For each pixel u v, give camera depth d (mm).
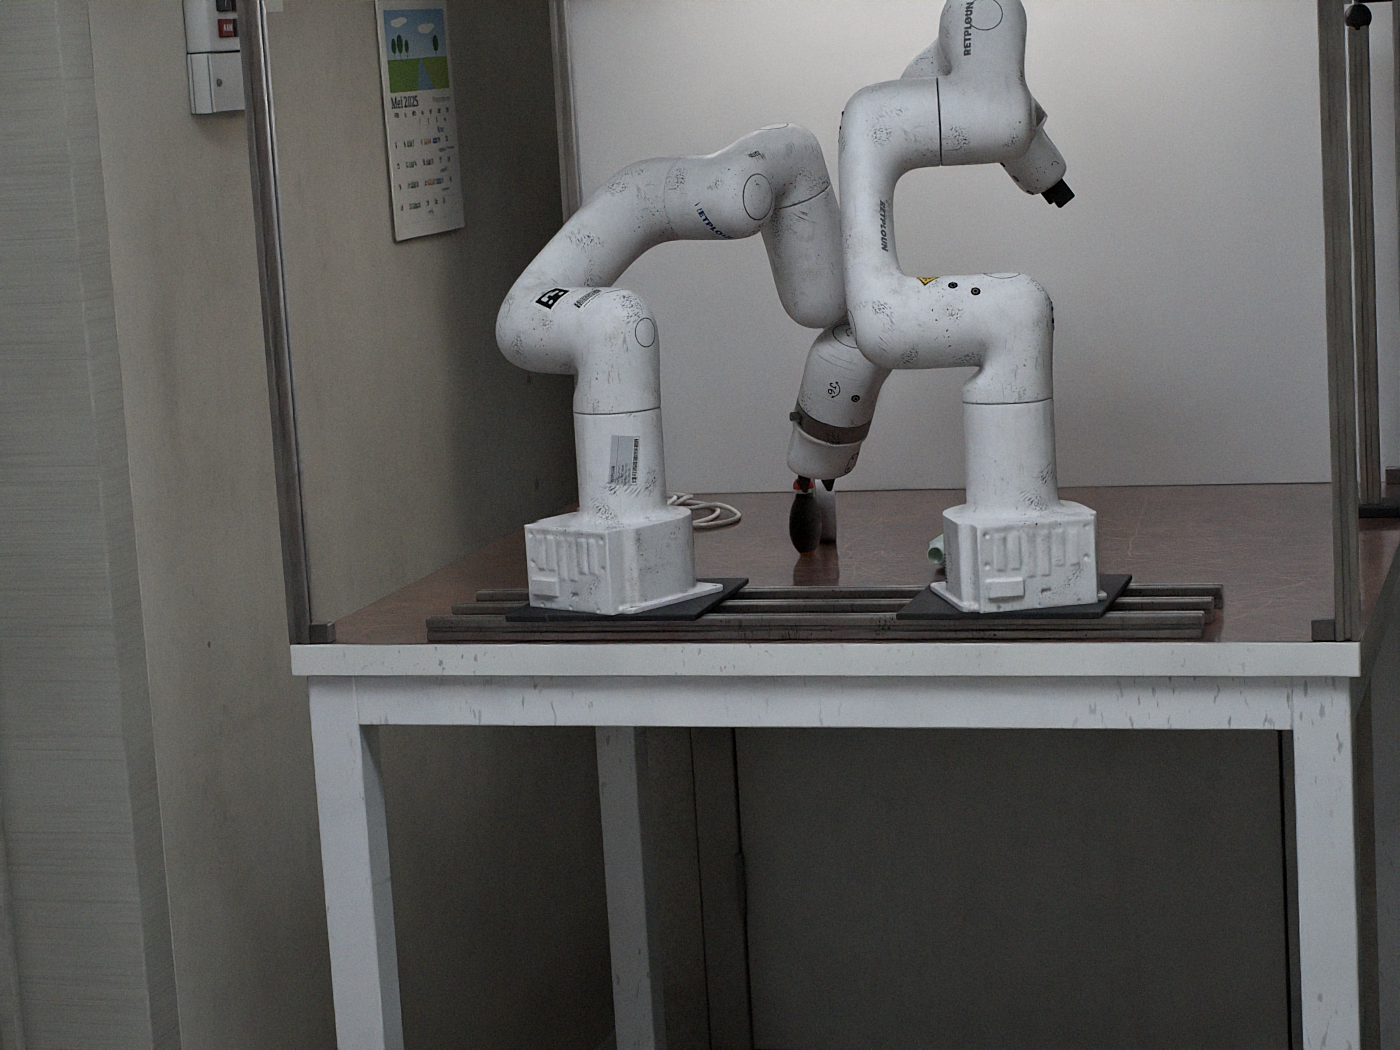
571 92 3570
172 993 3056
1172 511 3287
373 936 2883
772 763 4296
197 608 3116
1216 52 3372
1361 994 2651
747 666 2723
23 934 3038
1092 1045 4224
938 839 4241
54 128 2881
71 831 3002
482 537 3856
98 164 2931
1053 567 2653
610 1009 4293
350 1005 2901
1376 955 4083
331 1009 3413
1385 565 2900
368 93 3536
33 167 2894
